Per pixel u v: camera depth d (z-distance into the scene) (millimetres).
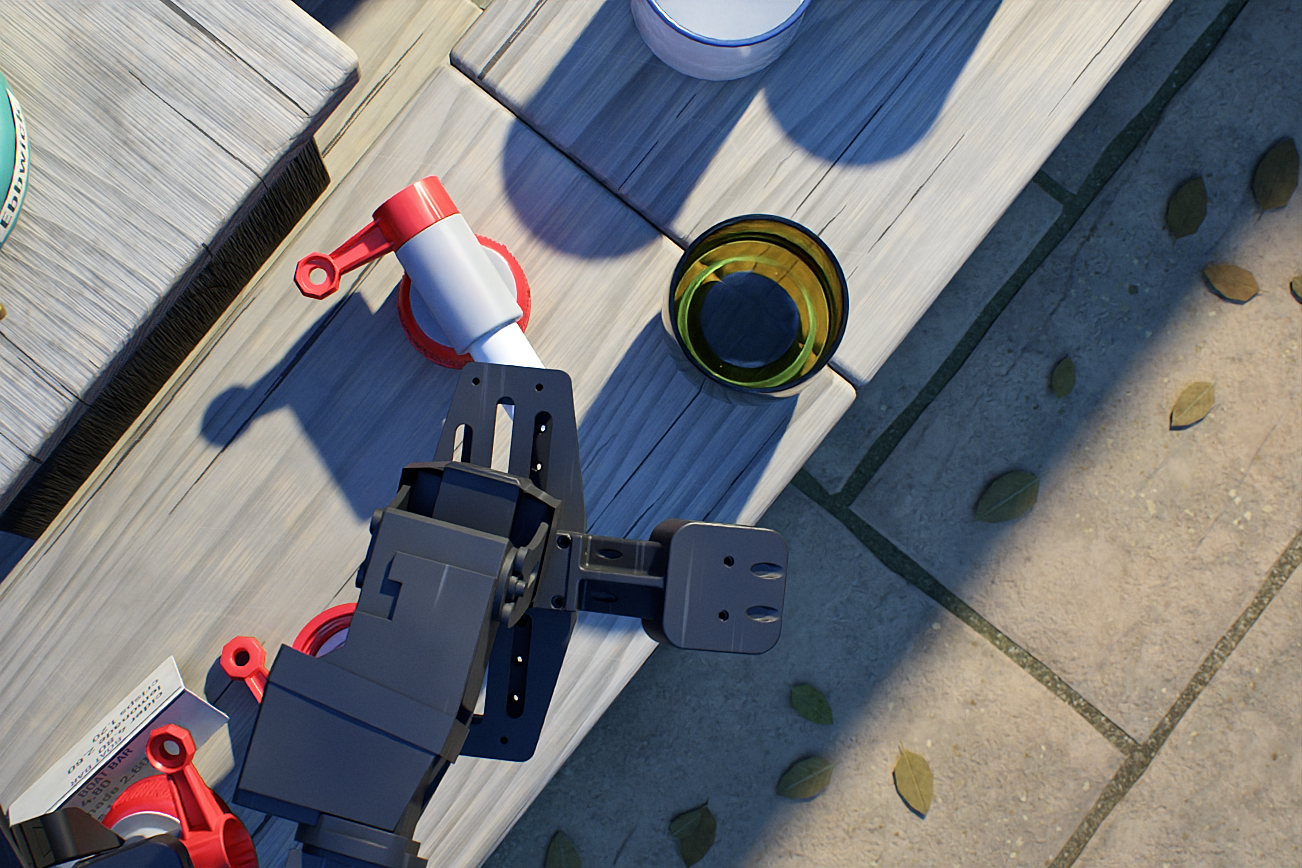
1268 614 2123
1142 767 2113
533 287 1262
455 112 1267
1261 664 2119
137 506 1244
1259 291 2146
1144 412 2133
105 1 1140
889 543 2119
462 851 1238
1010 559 2118
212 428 1249
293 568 1245
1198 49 2165
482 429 1065
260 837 1234
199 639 1240
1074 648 2115
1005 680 2109
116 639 1239
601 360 1260
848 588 2109
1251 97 2159
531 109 1268
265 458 1249
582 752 2089
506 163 1266
